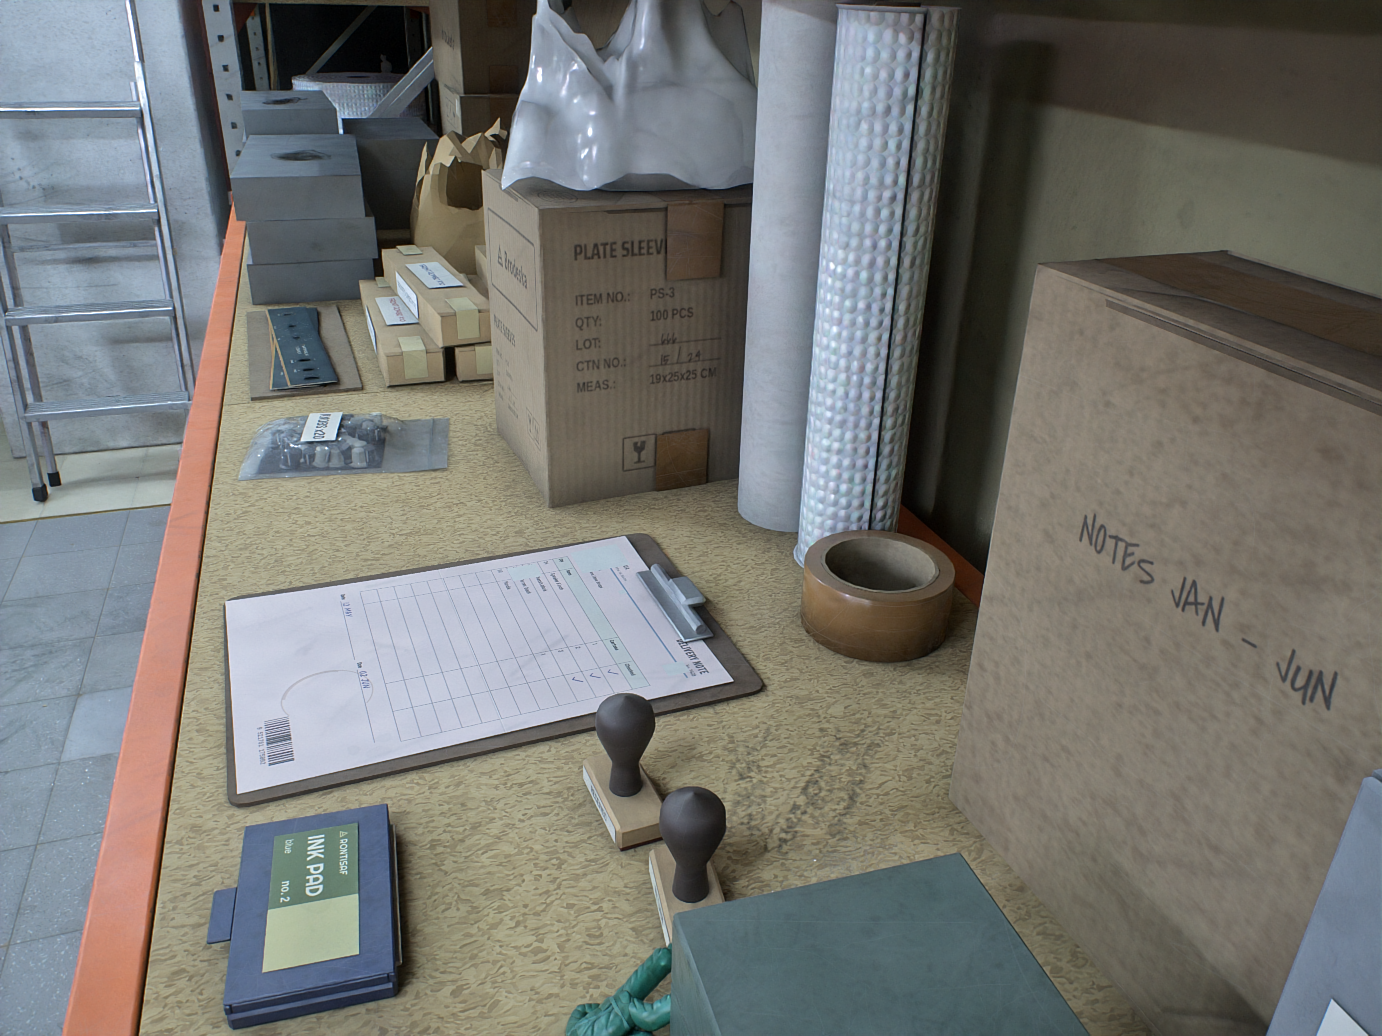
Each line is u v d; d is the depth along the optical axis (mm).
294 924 491
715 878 525
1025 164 775
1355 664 353
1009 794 551
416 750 625
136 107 2510
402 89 2192
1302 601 369
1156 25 642
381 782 605
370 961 474
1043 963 505
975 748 574
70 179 2665
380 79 2840
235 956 474
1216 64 604
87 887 1570
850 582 798
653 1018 438
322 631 733
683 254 870
